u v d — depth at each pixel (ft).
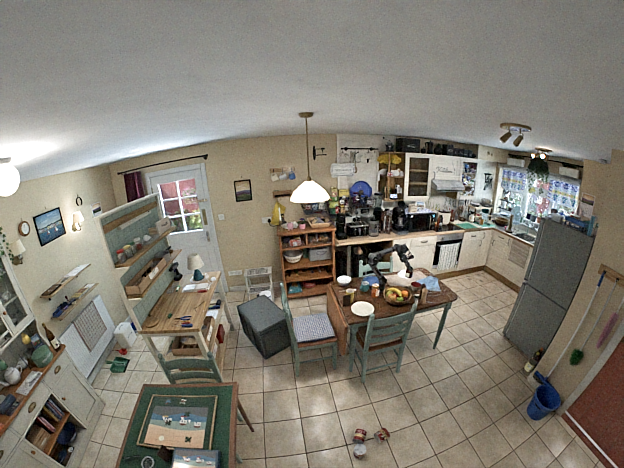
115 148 4.734
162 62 1.370
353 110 4.650
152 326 5.207
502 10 0.674
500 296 10.156
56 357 3.515
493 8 0.691
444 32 1.150
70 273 5.573
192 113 3.468
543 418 3.989
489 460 3.589
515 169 10.611
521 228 11.035
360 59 1.895
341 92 3.189
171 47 1.181
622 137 1.617
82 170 6.385
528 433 3.804
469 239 11.409
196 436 3.165
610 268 2.936
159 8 0.695
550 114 2.277
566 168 7.039
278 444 4.907
